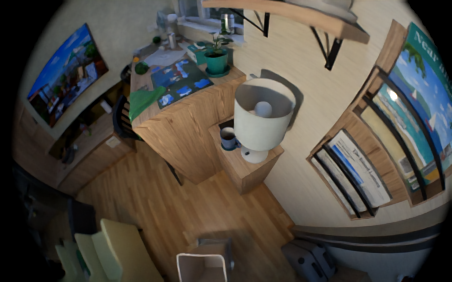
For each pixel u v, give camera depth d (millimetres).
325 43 237
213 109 722
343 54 214
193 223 1231
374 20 83
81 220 814
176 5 869
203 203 1339
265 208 1297
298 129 532
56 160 943
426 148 73
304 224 905
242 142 489
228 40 505
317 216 681
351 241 357
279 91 446
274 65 453
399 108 126
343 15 90
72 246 444
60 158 964
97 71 868
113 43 813
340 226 496
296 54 341
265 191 1382
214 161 1228
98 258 551
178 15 991
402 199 160
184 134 741
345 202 371
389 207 214
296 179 736
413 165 106
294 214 1003
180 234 1165
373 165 257
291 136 599
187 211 1294
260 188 1404
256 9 155
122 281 378
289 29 296
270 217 1247
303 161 602
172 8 903
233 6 185
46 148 683
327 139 380
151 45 1080
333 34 95
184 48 862
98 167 1315
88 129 1201
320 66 296
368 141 256
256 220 1240
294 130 559
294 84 425
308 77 357
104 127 1240
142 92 596
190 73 673
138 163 1572
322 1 85
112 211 1218
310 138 492
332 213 533
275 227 1191
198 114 688
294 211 975
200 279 718
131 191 1379
